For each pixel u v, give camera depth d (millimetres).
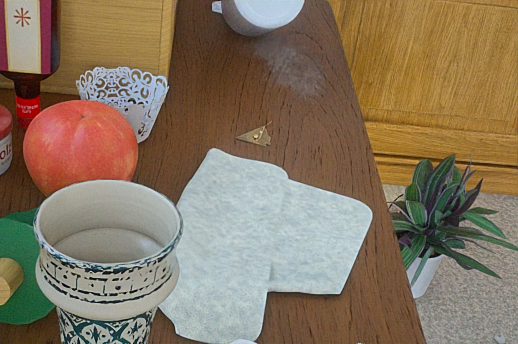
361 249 637
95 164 595
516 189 1989
